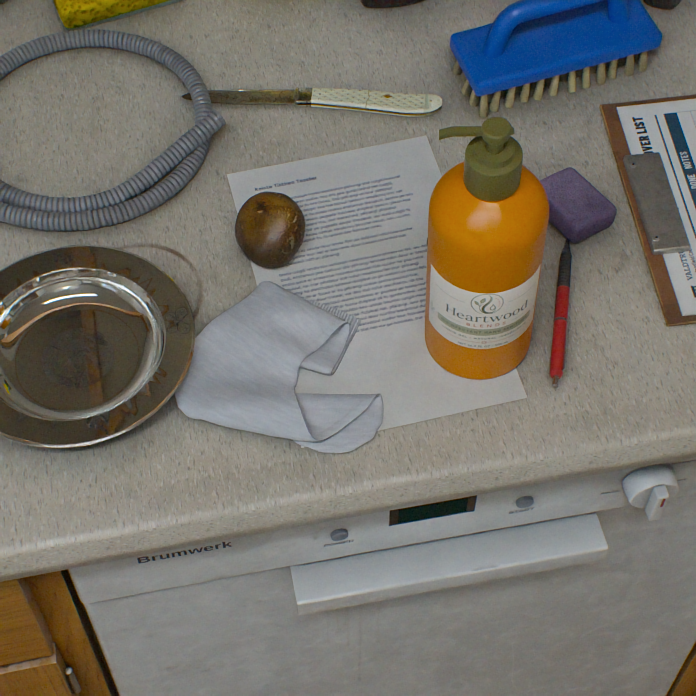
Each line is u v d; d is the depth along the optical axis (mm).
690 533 1216
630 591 1306
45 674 1150
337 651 1290
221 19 1226
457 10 1231
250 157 1136
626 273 1068
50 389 1009
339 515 975
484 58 1139
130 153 1139
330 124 1156
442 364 1013
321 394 998
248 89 1171
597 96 1172
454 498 997
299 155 1137
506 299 929
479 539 1126
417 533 1095
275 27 1220
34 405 1001
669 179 1115
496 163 850
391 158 1134
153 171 1100
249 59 1199
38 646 1103
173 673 1254
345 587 1103
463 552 1119
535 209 885
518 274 910
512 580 1229
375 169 1128
